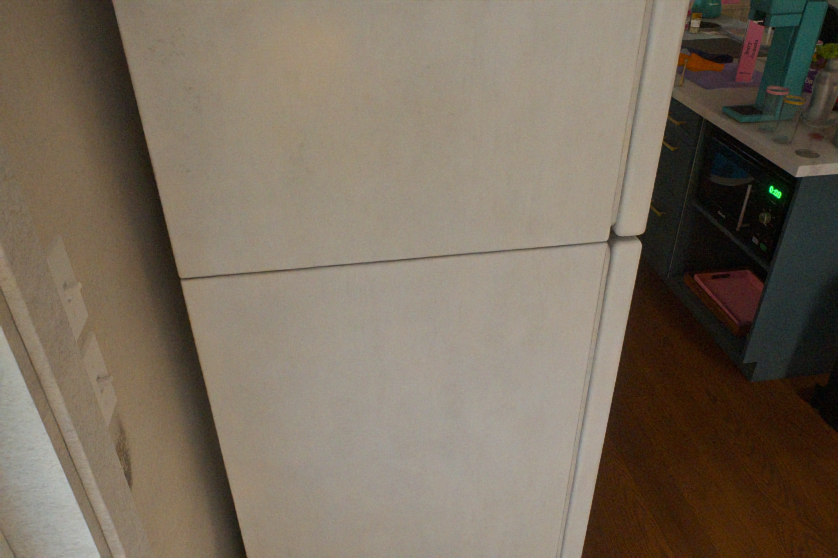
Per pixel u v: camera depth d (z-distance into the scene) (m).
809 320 2.462
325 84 0.894
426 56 0.894
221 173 0.939
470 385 1.224
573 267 1.115
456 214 1.029
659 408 2.481
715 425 2.404
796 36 2.240
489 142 0.973
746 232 2.455
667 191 2.931
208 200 0.958
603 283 1.158
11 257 0.604
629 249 1.113
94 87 0.920
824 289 2.390
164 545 1.050
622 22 0.908
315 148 0.940
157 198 1.204
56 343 0.683
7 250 0.598
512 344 1.186
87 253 0.836
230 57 0.858
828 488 2.163
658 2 0.904
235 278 1.033
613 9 0.897
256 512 1.321
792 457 2.274
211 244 0.995
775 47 2.338
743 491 2.157
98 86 0.937
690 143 2.711
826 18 4.820
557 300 1.148
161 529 1.042
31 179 0.697
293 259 1.029
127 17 0.816
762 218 2.322
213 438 1.502
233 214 0.975
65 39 0.829
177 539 1.128
